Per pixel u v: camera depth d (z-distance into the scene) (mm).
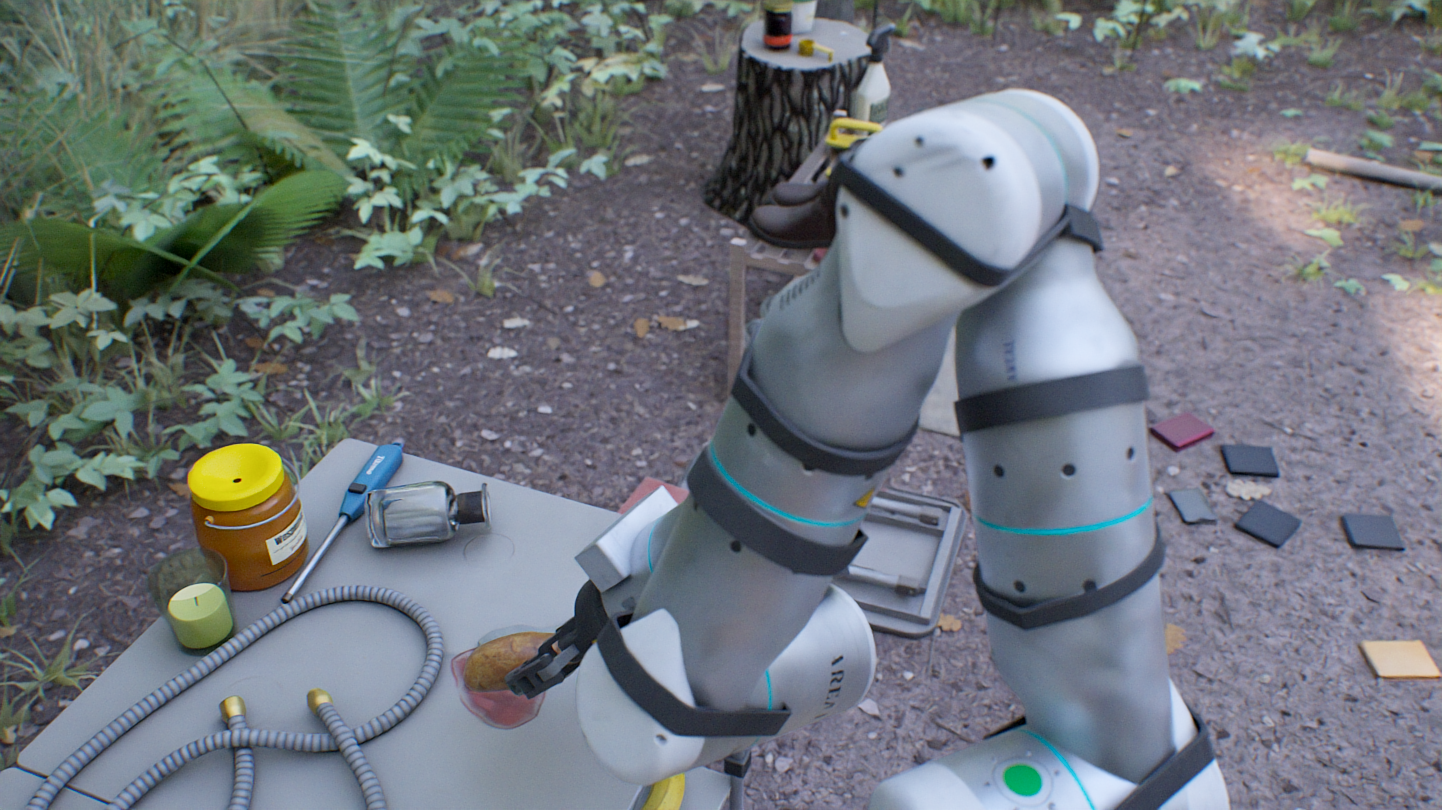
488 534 1428
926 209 636
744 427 741
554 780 1170
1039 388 703
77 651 2366
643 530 1013
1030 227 634
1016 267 637
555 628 1310
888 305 660
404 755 1190
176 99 3537
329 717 1185
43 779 1165
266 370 3073
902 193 639
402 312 3283
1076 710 759
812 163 3079
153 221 3009
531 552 1406
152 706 1219
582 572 1383
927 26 4898
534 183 3592
